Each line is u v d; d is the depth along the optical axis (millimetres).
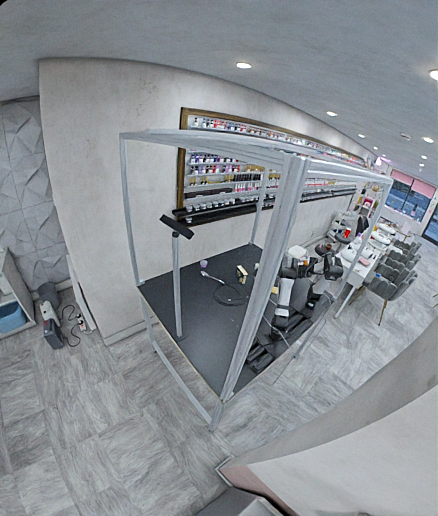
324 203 3672
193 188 1625
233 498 690
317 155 1239
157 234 1640
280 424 1449
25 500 574
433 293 3319
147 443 1214
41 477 761
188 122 1269
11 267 1572
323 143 2532
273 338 1068
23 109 1101
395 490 123
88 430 1178
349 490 185
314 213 3567
